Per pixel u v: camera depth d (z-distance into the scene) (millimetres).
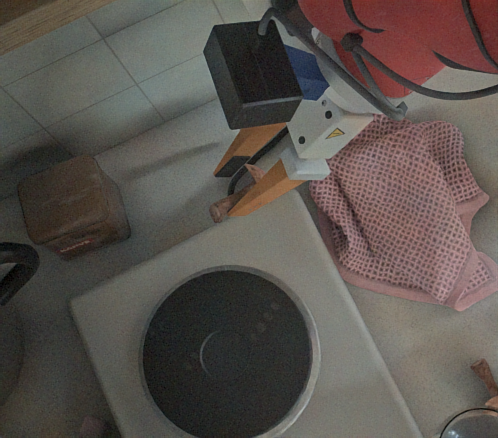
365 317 1000
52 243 968
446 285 986
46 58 870
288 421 903
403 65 715
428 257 986
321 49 670
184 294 937
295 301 939
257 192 829
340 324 934
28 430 973
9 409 980
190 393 907
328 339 930
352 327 933
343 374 919
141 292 950
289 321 925
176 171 1057
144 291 950
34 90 904
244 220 970
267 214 971
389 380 918
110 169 1060
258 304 932
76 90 938
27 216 951
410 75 724
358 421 905
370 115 778
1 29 489
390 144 1002
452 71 1081
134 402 916
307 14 693
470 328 993
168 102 1040
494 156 1049
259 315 928
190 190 1049
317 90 748
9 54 838
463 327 993
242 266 952
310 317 934
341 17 652
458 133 1022
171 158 1062
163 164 1060
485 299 1001
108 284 954
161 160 1061
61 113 960
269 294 934
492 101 1068
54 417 977
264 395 904
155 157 1063
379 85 728
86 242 997
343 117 758
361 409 908
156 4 879
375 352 927
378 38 695
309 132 780
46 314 1011
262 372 911
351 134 787
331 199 1019
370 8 622
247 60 699
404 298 1005
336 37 700
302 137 783
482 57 621
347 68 726
